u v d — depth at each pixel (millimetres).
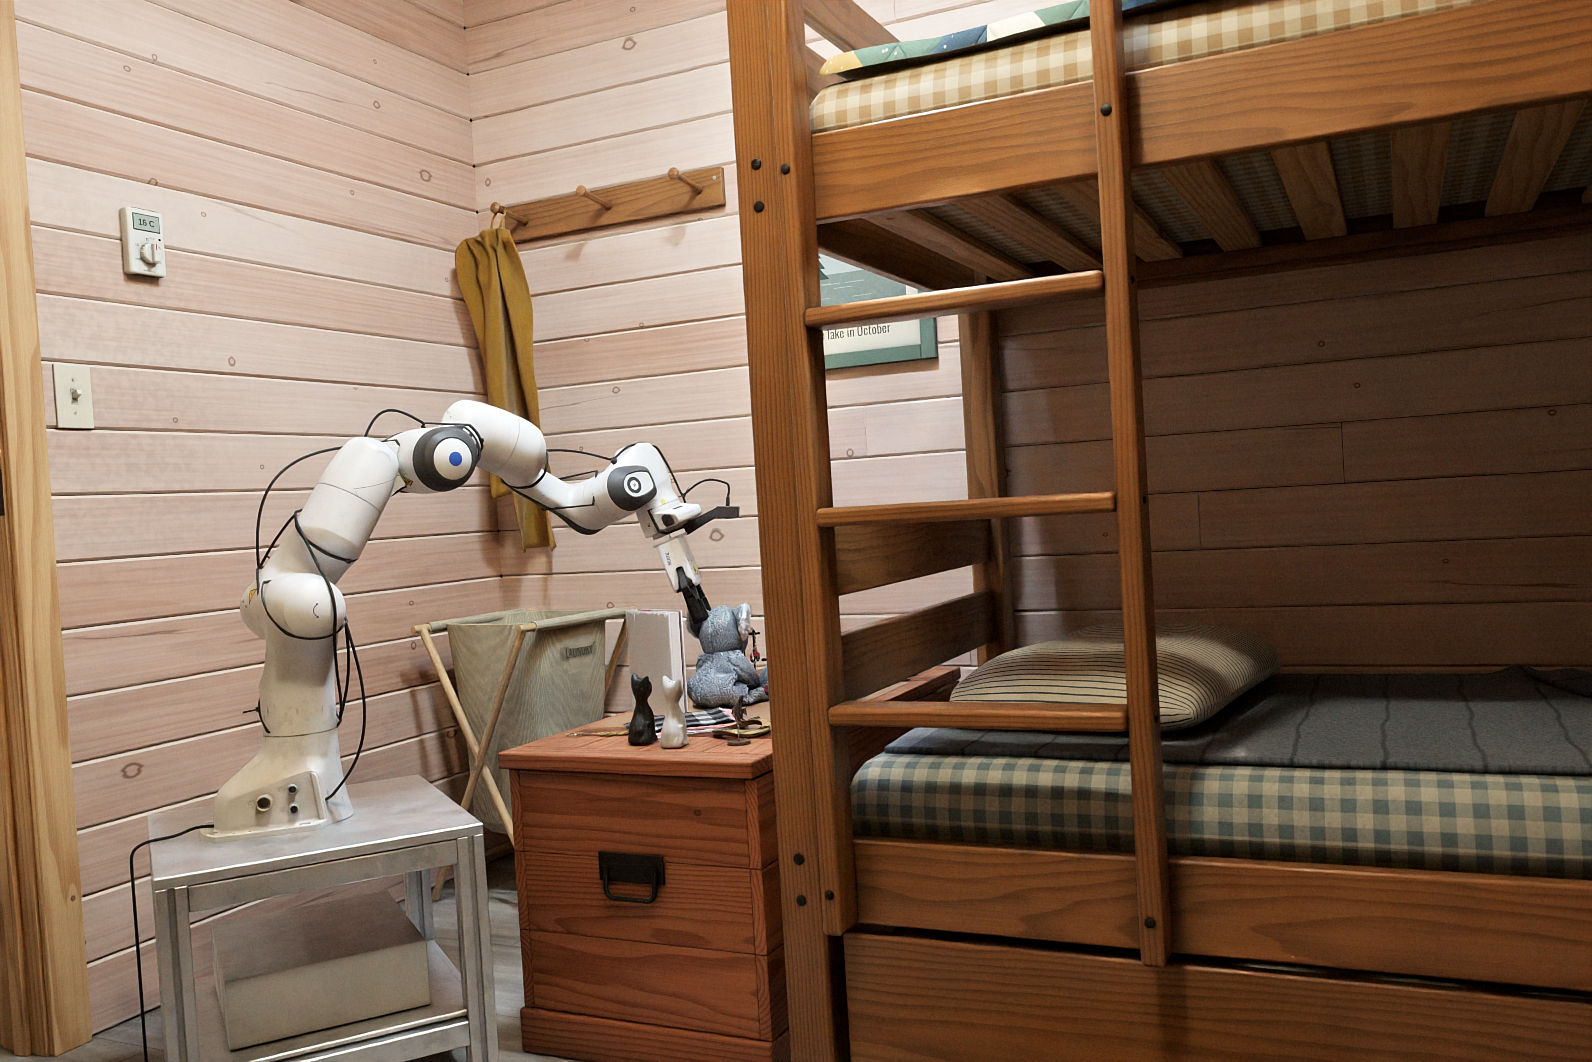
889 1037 1796
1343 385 2486
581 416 3250
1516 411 2363
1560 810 1474
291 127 2800
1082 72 1653
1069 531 2730
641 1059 2010
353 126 2972
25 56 2257
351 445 2050
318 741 1973
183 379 2522
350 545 2015
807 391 1730
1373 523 2475
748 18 1799
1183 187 1921
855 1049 1820
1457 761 1588
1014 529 2781
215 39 2627
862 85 1799
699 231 3078
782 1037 1946
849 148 1754
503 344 3158
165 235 2499
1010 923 1710
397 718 3013
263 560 2023
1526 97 1409
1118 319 1546
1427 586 2440
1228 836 1623
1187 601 2632
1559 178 2105
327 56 2905
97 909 2309
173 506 2488
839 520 1709
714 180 3031
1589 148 1911
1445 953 1486
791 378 1738
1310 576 2529
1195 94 1557
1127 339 1543
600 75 3176
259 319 2701
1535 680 2134
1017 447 2773
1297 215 2183
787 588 1817
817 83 1988
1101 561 2704
